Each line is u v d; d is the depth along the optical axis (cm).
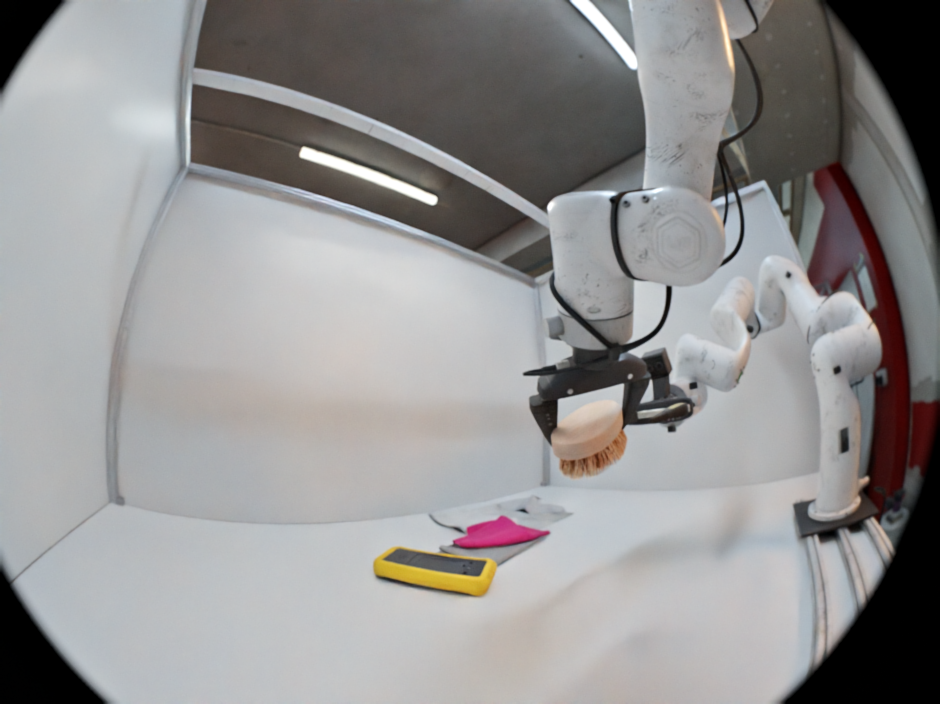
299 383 71.0
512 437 108.5
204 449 52.9
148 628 9.8
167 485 44.6
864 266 48.6
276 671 13.5
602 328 24.1
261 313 68.9
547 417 30.7
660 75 13.8
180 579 22.5
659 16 9.7
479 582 35.1
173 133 43.9
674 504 59.5
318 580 35.8
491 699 13.2
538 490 104.7
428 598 34.1
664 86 14.8
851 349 17.2
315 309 77.9
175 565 25.3
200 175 62.9
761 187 55.8
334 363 77.7
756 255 60.5
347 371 79.3
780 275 39.6
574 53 122.4
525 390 118.4
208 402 56.3
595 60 123.7
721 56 8.8
